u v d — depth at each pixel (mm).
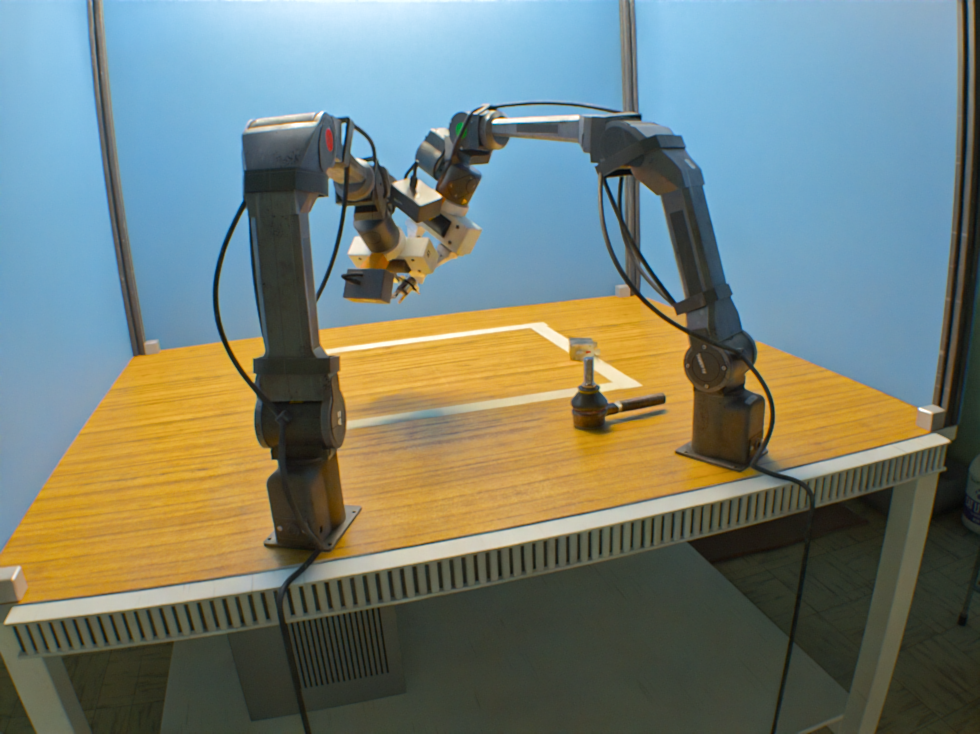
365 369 1320
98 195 1343
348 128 750
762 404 837
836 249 1106
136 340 1516
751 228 1324
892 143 947
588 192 1729
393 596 701
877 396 1034
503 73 1590
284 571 685
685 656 1318
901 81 904
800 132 1140
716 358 811
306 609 679
